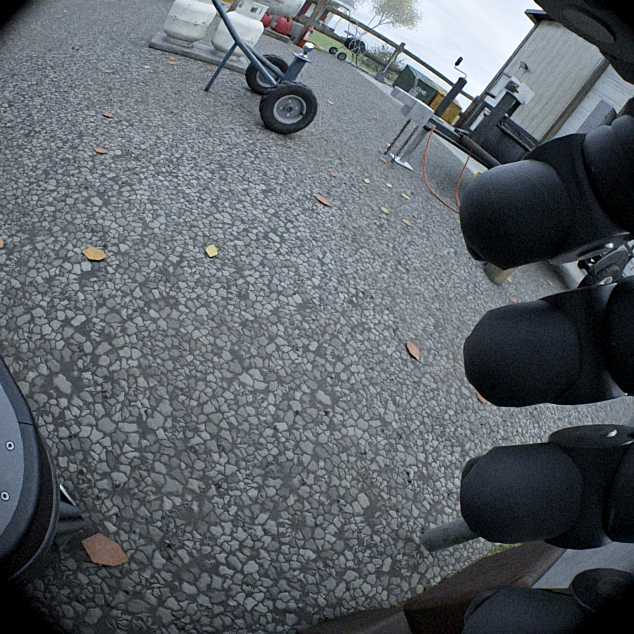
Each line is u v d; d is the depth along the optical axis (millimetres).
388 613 365
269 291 855
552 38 6034
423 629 212
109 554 345
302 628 392
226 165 1152
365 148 2112
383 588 492
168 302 686
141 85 1301
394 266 1252
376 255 1237
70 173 757
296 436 637
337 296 974
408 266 1309
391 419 777
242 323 750
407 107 1920
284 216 1109
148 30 2106
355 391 783
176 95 1379
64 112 907
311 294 925
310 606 425
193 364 628
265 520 501
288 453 605
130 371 553
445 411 884
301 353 778
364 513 588
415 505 648
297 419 662
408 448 745
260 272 883
